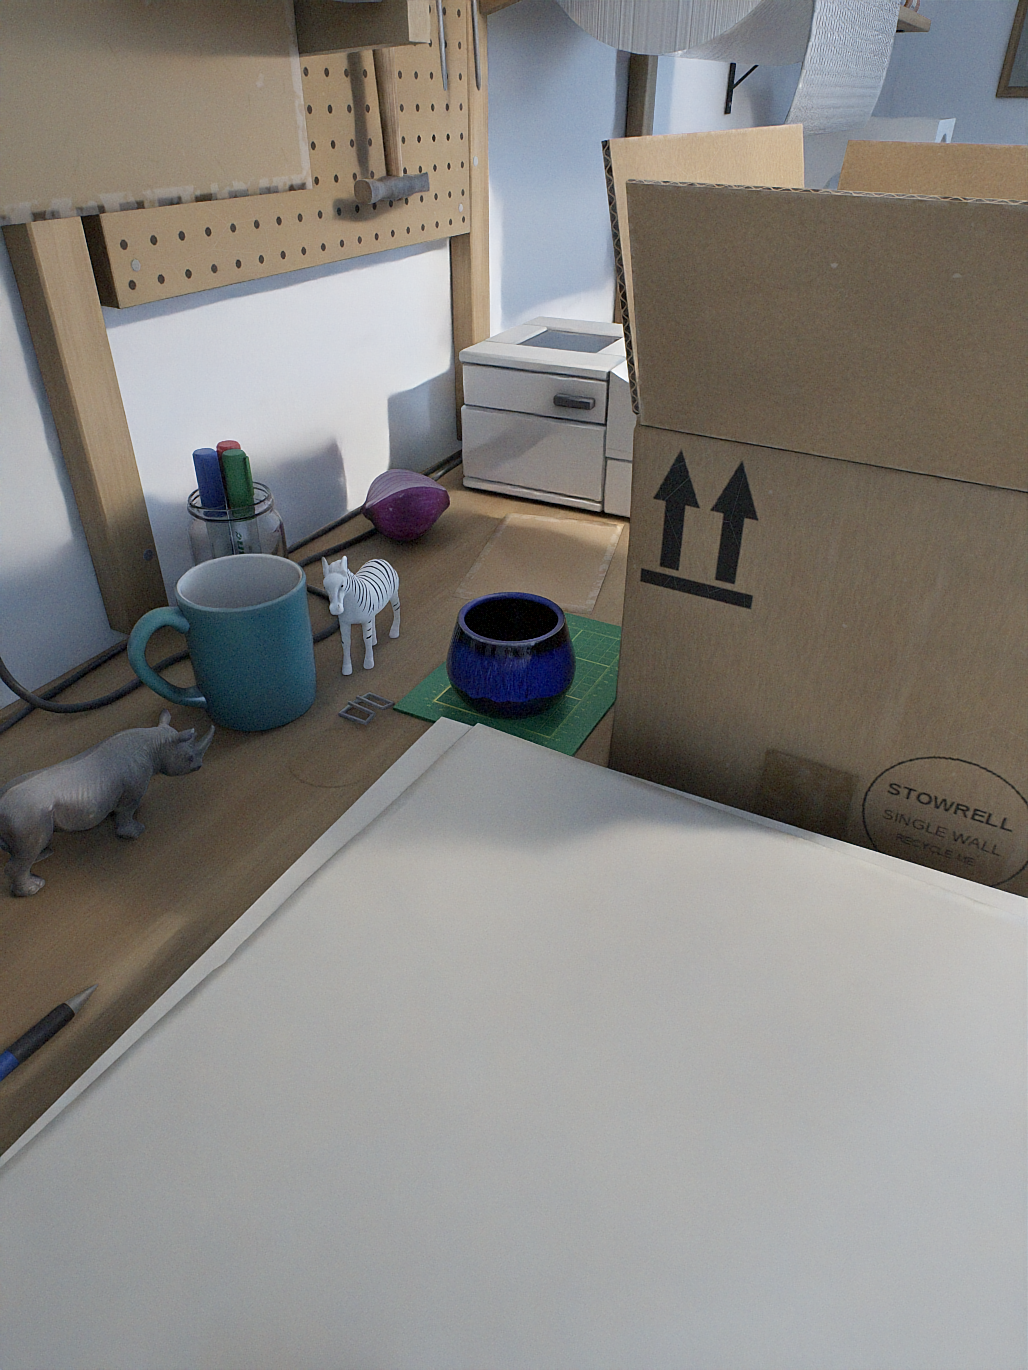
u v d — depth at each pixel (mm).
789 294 356
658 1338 271
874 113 2878
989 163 592
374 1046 353
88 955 450
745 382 394
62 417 621
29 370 606
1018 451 358
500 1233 296
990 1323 276
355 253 813
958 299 327
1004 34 2874
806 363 374
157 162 357
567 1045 354
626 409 851
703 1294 281
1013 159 585
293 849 514
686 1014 367
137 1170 311
